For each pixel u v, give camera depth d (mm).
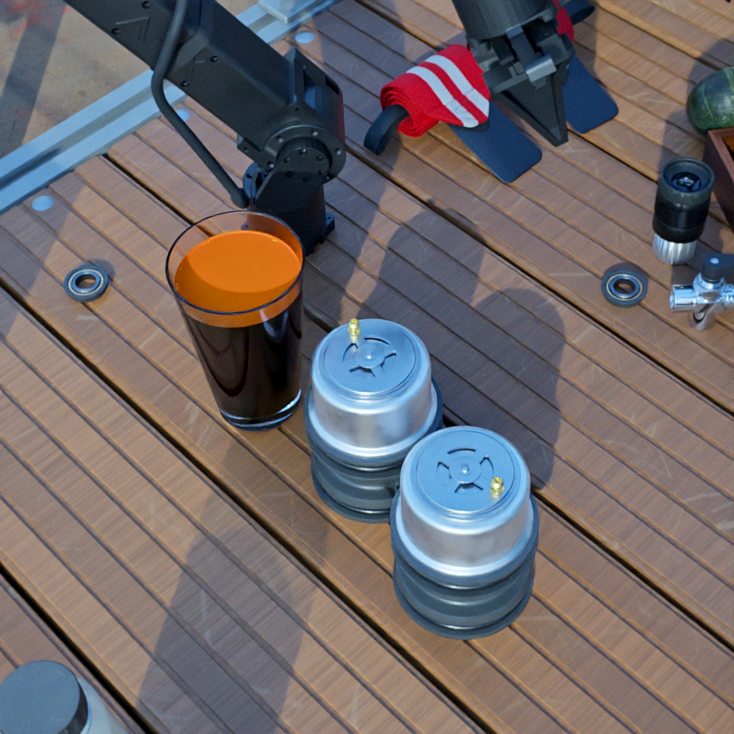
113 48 2198
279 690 829
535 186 1092
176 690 832
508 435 940
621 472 917
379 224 1073
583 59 1188
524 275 1035
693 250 1028
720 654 830
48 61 2185
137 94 1186
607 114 1137
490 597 833
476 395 963
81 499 923
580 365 975
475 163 1115
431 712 815
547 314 1007
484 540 769
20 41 2220
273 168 973
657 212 1002
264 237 888
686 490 905
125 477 933
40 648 854
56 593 878
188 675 838
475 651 839
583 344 987
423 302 1020
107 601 874
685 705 811
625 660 831
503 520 765
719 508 895
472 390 968
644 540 883
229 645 849
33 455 948
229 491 935
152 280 1047
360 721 814
